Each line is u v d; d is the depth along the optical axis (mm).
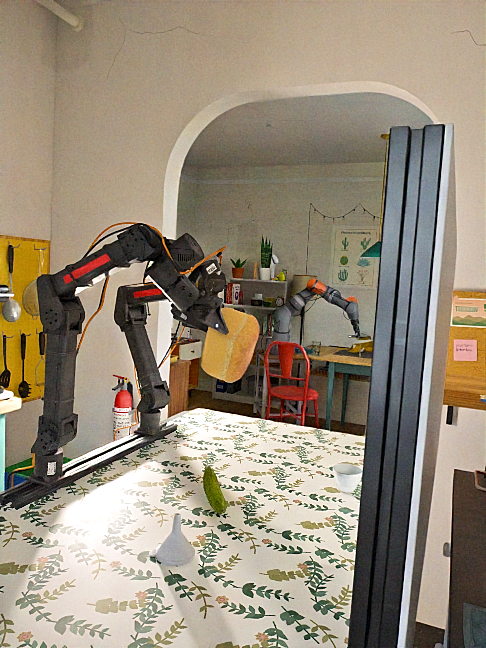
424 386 393
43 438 1105
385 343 403
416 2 1828
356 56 1922
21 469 1172
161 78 2257
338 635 723
